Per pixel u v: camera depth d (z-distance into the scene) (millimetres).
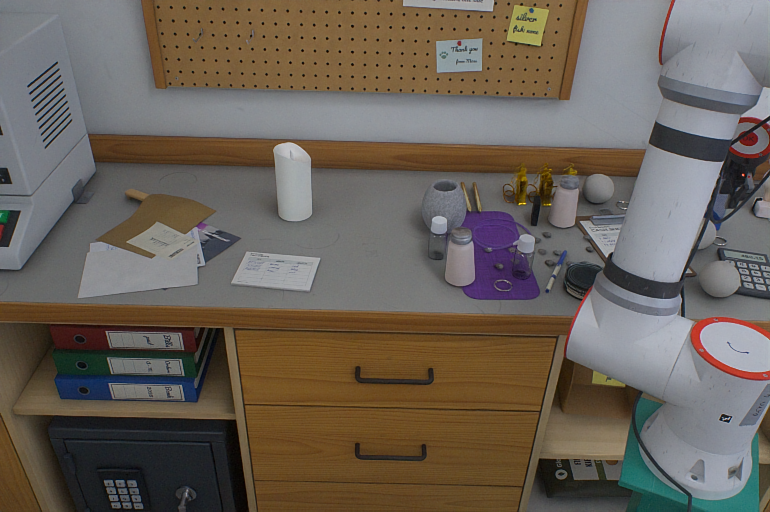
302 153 1423
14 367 1396
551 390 1333
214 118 1600
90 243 1358
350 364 1296
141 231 1399
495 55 1488
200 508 1598
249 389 1336
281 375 1314
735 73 758
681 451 914
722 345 860
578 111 1584
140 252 1333
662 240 853
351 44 1476
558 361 1289
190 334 1346
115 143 1620
